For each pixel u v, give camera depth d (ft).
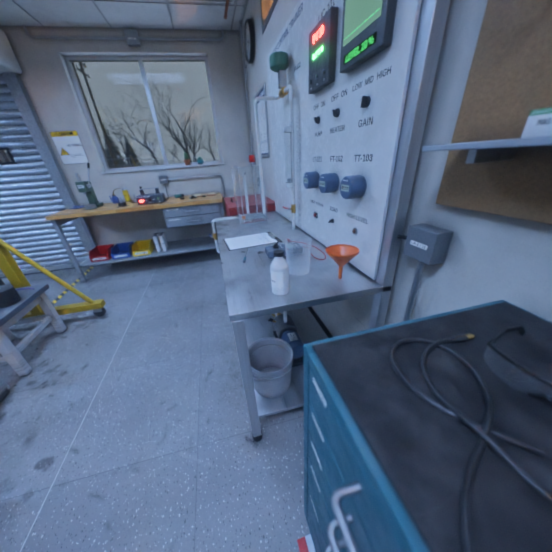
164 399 4.402
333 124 3.145
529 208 1.487
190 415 4.088
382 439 0.902
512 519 0.689
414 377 1.134
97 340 6.062
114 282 9.099
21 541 2.821
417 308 2.645
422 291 2.535
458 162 1.859
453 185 1.928
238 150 10.354
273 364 4.289
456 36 1.794
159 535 2.787
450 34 1.832
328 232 3.844
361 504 0.974
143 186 10.141
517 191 1.531
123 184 9.941
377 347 1.322
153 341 5.881
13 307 5.040
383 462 0.835
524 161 1.472
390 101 2.157
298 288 2.878
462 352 1.250
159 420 4.046
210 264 10.052
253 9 6.604
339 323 4.698
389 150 2.271
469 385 1.077
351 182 2.652
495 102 1.562
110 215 10.348
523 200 1.509
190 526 2.838
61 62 7.965
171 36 8.288
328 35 2.744
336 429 1.112
